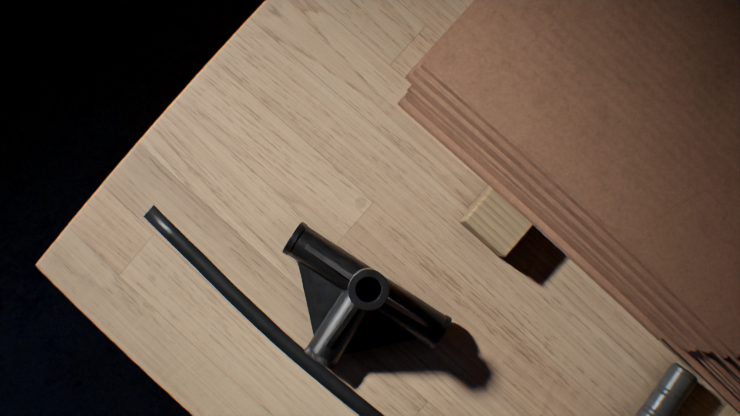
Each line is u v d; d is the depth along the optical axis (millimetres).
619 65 444
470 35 445
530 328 600
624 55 444
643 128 443
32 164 1468
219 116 607
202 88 608
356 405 597
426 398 598
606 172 442
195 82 608
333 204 604
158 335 599
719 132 443
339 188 604
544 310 600
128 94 1474
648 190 441
